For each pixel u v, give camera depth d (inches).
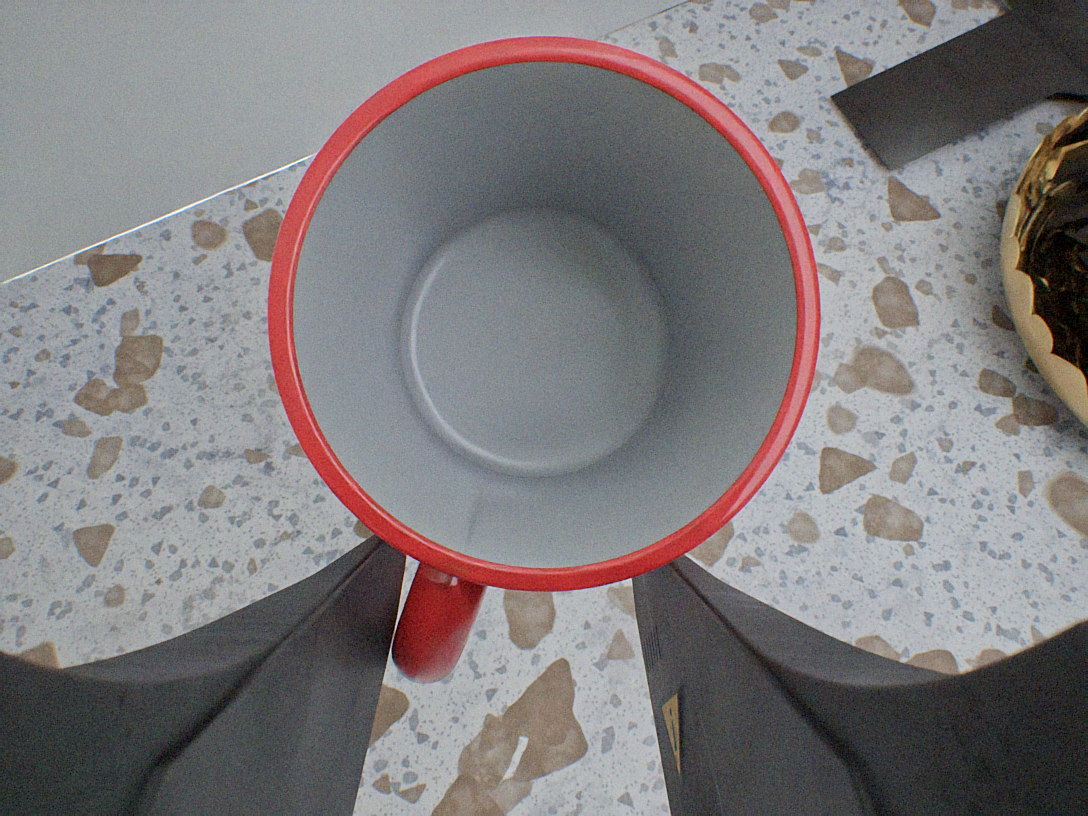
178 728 2.28
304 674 3.38
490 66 3.86
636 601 5.59
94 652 11.89
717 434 4.86
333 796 4.03
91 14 11.19
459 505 5.11
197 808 2.37
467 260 7.39
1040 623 12.47
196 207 15.35
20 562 12.41
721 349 5.46
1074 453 13.71
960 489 13.37
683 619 4.18
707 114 3.90
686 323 6.59
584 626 12.25
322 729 3.73
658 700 4.87
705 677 3.76
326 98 14.84
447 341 7.42
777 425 3.99
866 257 15.31
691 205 5.08
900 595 12.59
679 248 5.96
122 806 2.00
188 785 2.30
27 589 12.24
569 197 6.72
